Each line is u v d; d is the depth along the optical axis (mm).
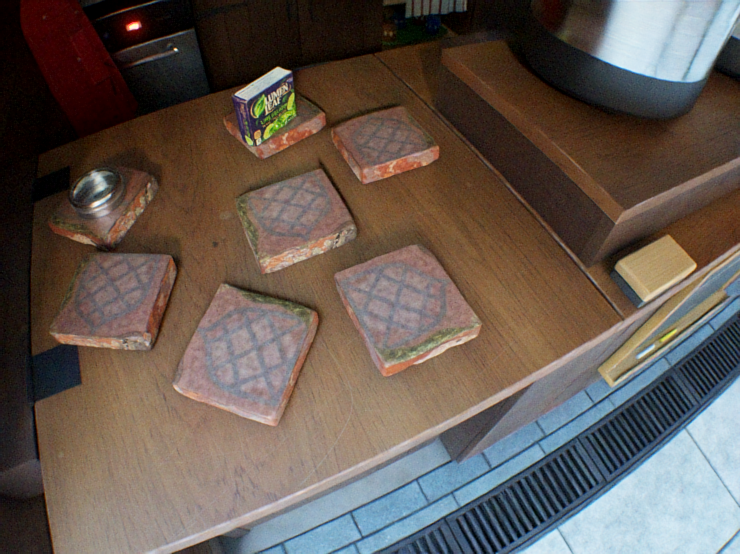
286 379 379
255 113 527
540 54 505
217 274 477
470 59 570
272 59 1715
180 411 386
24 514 392
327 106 665
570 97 523
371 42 1856
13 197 555
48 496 330
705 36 380
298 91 691
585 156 453
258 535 1121
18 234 512
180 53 1528
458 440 1132
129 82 1513
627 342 892
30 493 394
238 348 396
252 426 381
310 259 490
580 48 450
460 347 429
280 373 382
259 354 393
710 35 380
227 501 342
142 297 426
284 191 514
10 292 458
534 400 863
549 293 467
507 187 568
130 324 407
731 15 364
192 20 1478
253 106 518
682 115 520
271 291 465
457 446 1158
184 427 378
